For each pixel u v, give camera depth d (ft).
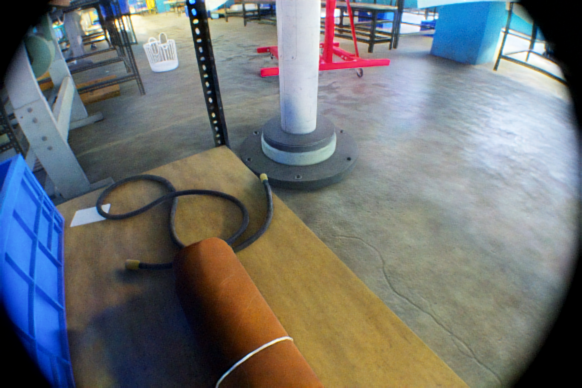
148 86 7.086
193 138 4.557
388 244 2.662
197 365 1.292
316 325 1.444
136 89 6.962
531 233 2.645
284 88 3.242
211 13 19.885
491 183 3.345
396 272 2.408
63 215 2.197
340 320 1.460
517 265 2.354
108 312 1.512
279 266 1.752
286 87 3.209
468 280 2.286
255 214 2.138
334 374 1.244
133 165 3.975
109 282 1.677
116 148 4.425
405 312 2.108
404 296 2.219
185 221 2.104
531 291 2.120
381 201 3.159
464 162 3.739
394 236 2.739
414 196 3.206
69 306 1.530
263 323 1.189
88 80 8.309
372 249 2.623
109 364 1.275
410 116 4.967
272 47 8.190
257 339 1.111
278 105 5.551
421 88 6.203
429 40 11.416
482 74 7.314
